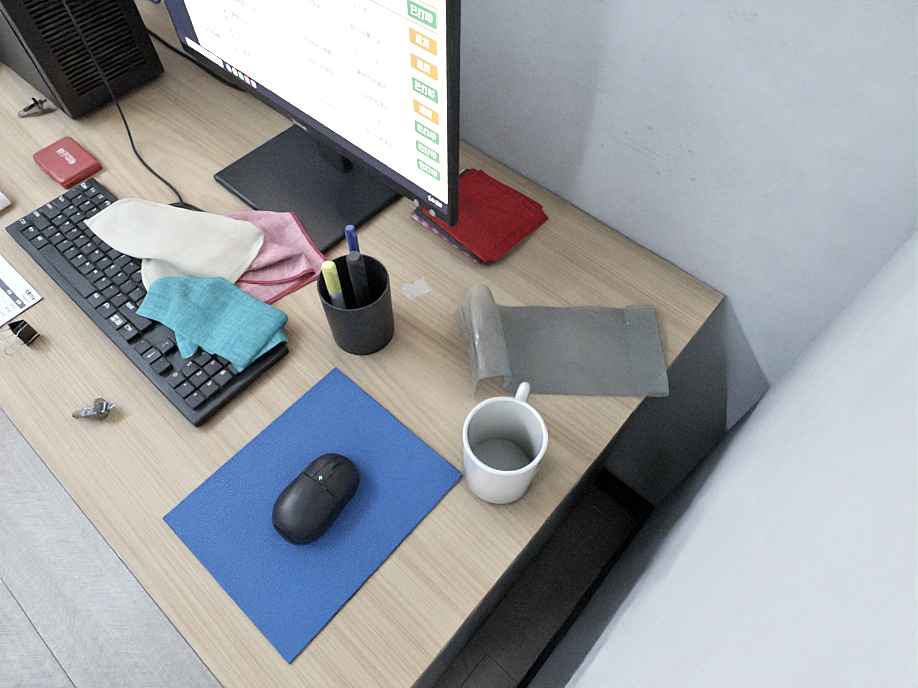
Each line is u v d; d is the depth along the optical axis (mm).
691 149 671
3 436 1460
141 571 584
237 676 536
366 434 660
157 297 726
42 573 1290
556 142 803
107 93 947
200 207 847
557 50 706
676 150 685
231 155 906
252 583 576
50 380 697
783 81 557
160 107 967
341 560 589
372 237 819
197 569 585
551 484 635
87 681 1181
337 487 598
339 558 590
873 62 498
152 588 576
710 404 940
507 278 783
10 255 798
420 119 605
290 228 805
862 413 308
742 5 539
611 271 791
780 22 527
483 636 1233
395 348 724
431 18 504
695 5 567
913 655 133
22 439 1456
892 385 292
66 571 1293
